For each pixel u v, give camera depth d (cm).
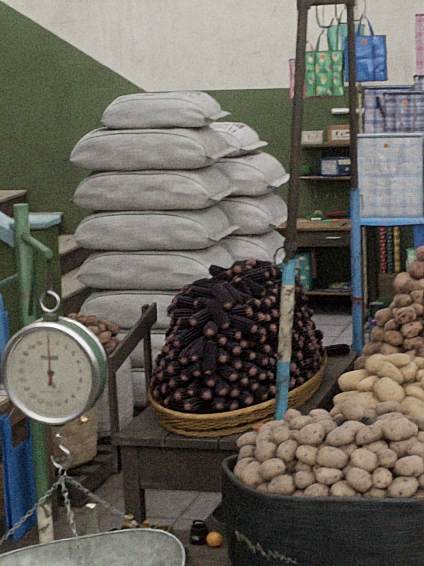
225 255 885.8
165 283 858.3
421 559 368.9
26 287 366.9
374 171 1023.9
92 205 863.2
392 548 367.5
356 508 366.8
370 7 1155.2
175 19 1202.7
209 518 526.7
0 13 1245.5
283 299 422.9
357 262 587.6
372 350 497.7
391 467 371.9
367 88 1064.5
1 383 694.5
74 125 1247.1
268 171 898.1
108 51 1224.9
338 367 525.4
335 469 373.6
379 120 1066.0
